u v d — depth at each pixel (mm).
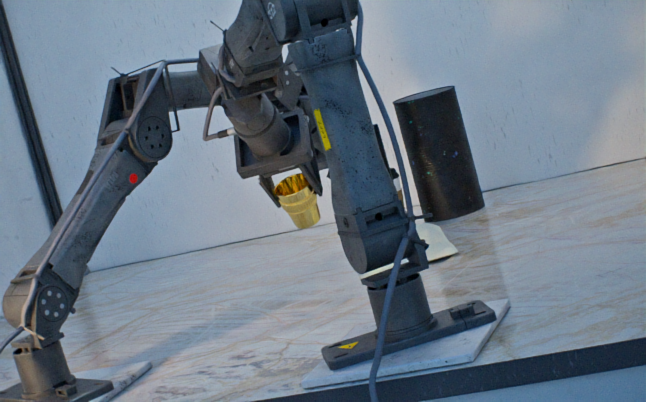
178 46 2451
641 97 2199
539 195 2149
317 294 1881
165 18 2446
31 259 1681
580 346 1325
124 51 2484
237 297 2006
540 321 1451
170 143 1781
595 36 2207
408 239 1465
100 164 1703
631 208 1872
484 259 1814
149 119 1760
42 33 2539
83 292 2404
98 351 1894
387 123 1450
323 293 1877
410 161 2138
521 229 1936
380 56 2331
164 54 2461
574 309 1460
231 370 1600
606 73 2214
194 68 2450
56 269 1652
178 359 1723
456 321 1469
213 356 1690
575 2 2207
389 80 2334
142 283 2334
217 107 2451
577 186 2136
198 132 2476
